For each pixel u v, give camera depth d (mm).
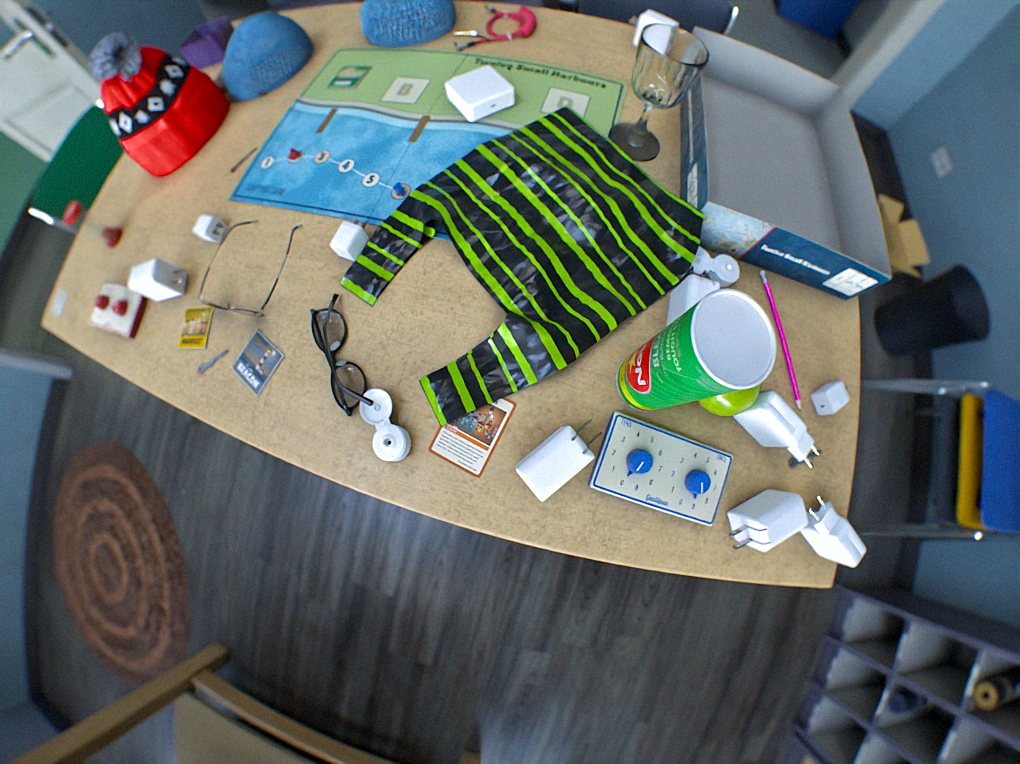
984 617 525
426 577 1009
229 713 858
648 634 961
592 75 474
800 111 469
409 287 400
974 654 497
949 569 727
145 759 743
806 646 917
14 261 1337
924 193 1106
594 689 922
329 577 1002
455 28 511
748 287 400
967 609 598
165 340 391
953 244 953
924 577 817
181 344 387
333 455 361
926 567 826
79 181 554
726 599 977
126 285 394
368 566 1014
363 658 943
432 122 451
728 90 476
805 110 462
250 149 458
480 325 390
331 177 434
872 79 1114
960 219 908
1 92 400
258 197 432
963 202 885
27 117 540
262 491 1058
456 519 348
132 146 374
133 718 471
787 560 331
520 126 447
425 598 994
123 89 305
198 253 418
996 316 743
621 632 966
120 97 305
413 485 355
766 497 323
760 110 468
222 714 688
